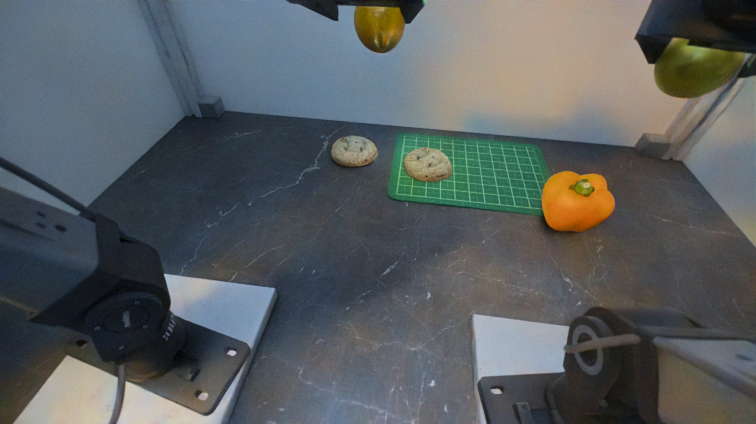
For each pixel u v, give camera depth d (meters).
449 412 0.351
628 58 0.597
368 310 0.431
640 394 0.223
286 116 0.771
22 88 0.443
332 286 0.455
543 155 0.683
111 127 0.580
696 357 0.179
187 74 0.697
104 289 0.249
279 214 0.549
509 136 0.731
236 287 0.430
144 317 0.282
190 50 0.693
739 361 0.186
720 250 0.515
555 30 0.581
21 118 0.446
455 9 0.579
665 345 0.198
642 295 0.455
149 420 0.324
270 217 0.544
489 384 0.344
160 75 0.677
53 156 0.491
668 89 0.318
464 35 0.605
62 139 0.501
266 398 0.356
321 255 0.492
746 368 0.179
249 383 0.366
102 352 0.280
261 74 0.709
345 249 0.501
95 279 0.240
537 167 0.650
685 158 0.671
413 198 0.580
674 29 0.238
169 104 0.711
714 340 0.208
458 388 0.367
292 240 0.511
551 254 0.502
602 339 0.239
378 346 0.398
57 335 0.400
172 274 0.463
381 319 0.423
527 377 0.350
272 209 0.557
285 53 0.671
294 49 0.663
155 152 0.662
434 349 0.397
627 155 0.689
